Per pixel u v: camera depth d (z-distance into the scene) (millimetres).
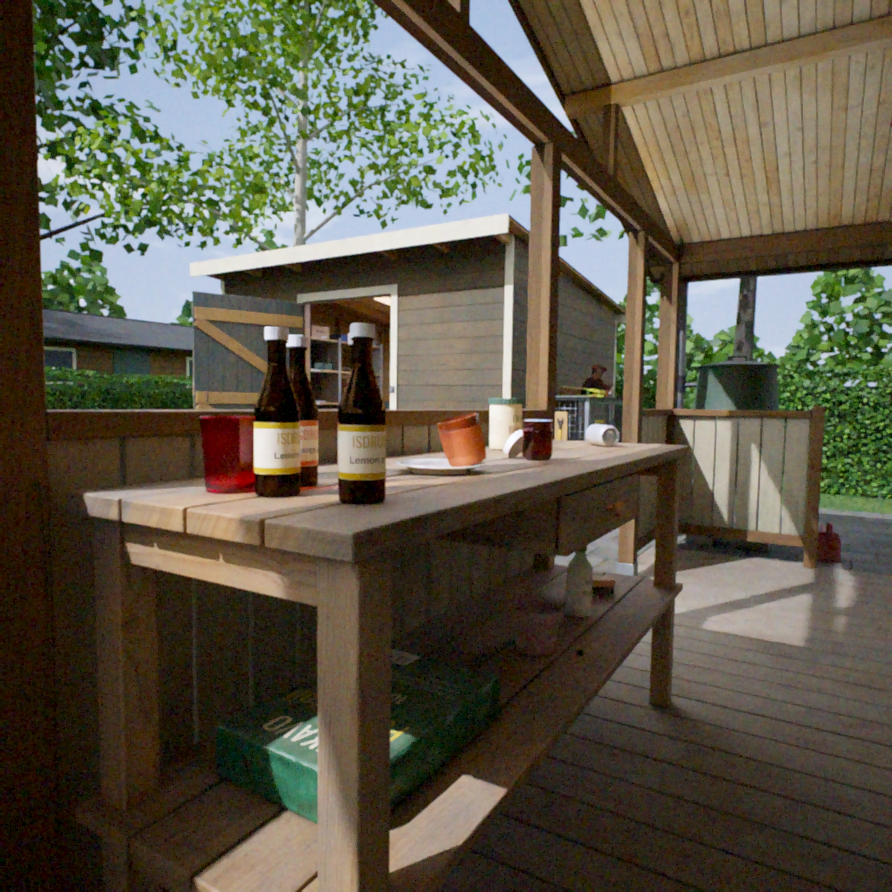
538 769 1729
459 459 1164
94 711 982
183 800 936
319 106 8400
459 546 1943
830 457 7369
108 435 944
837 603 3239
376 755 702
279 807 923
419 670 1199
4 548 831
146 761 935
